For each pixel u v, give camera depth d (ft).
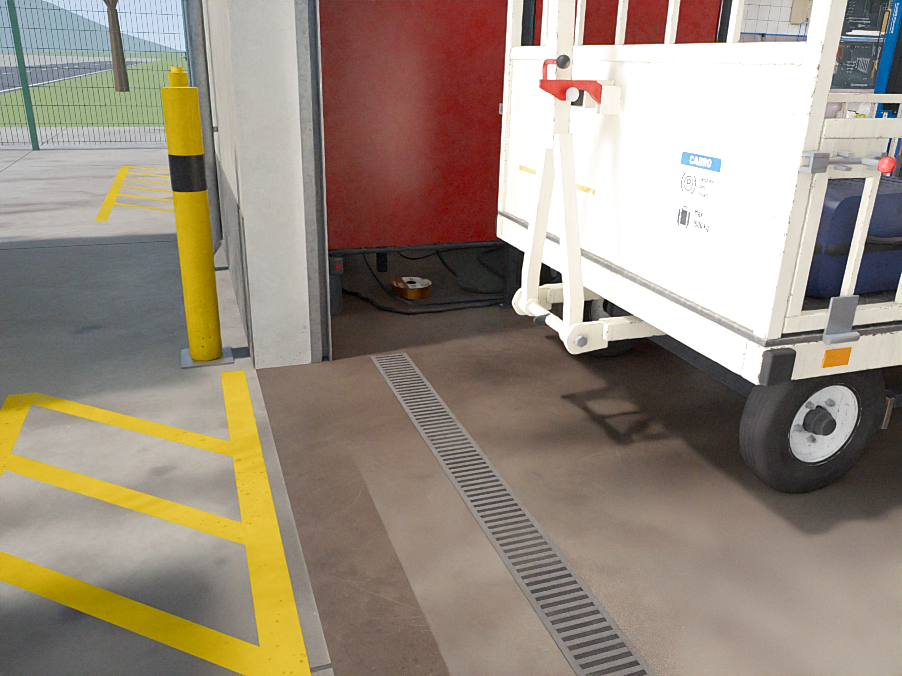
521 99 8.063
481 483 6.381
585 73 6.745
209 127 11.731
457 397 8.025
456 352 9.278
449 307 10.827
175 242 14.394
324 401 7.847
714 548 5.603
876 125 4.530
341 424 7.360
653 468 6.703
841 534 5.813
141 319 10.140
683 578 5.263
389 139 9.640
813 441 6.210
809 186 4.518
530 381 8.483
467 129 9.952
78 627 4.663
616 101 6.154
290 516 5.855
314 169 8.236
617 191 6.427
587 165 6.867
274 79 7.621
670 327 5.808
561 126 6.218
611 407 7.887
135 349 9.099
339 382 8.321
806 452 6.281
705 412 7.830
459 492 6.231
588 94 6.177
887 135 4.587
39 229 15.155
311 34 7.752
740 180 4.981
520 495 6.226
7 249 13.552
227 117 9.053
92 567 5.212
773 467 6.027
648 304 6.064
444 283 12.181
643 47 5.817
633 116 6.092
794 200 4.516
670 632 4.754
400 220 10.068
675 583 5.209
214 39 10.163
